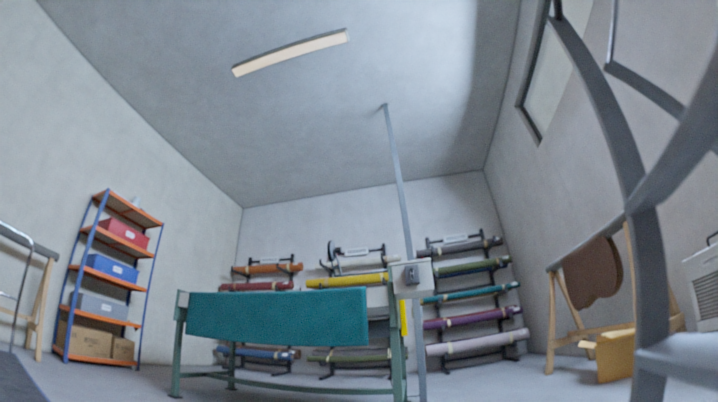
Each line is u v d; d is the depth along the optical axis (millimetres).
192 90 2735
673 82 580
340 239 4484
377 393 1469
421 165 4273
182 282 3407
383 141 3753
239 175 4366
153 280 2885
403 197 2443
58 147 1724
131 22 1791
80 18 1510
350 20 2170
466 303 3437
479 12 1986
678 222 699
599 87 357
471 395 1558
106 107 2351
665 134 731
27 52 1167
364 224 4500
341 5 2029
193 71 2504
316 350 3501
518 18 1955
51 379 787
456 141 3736
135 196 2689
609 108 335
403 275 1408
